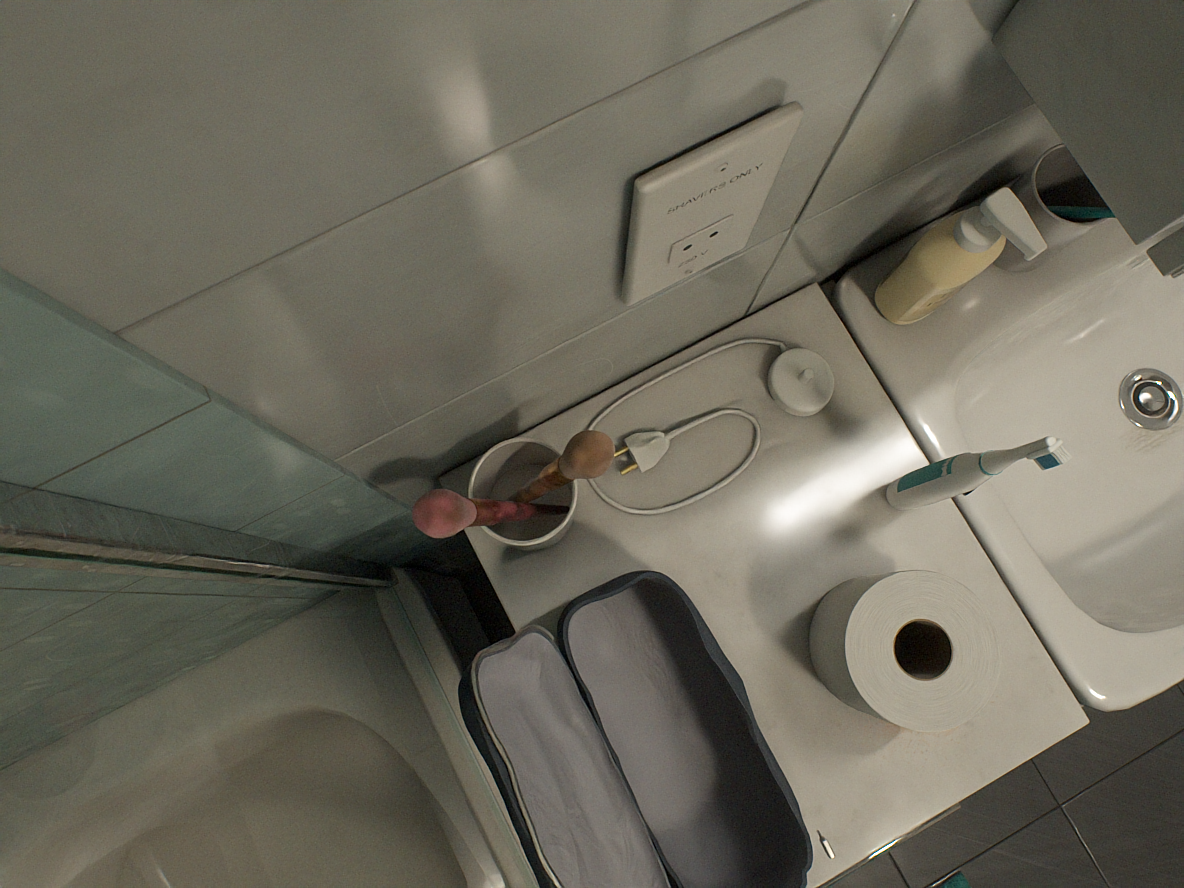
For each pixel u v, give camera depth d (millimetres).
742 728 669
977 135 592
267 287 309
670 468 712
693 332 705
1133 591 800
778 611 690
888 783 664
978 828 1446
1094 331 881
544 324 499
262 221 271
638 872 564
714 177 393
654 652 680
